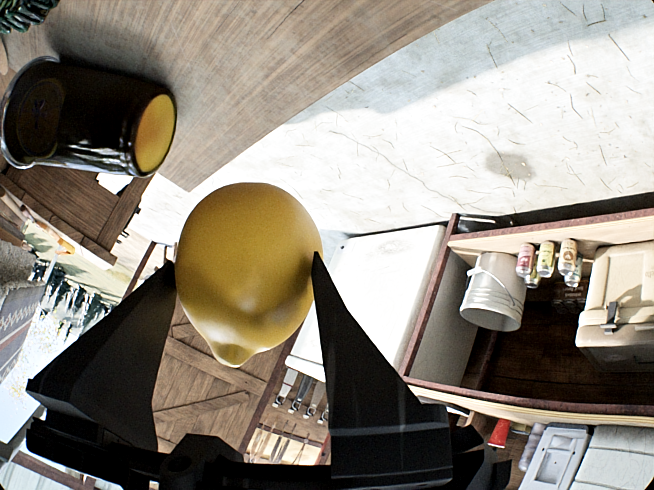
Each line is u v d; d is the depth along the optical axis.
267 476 0.101
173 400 2.899
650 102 0.747
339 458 0.086
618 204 1.188
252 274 0.140
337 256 2.411
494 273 1.517
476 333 2.040
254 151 2.009
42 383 0.096
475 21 0.888
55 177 1.118
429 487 0.090
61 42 0.231
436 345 1.729
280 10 0.158
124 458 0.104
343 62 0.176
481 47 0.957
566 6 0.684
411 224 2.039
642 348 0.888
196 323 0.149
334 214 2.303
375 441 0.088
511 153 1.277
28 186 1.053
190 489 0.079
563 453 0.888
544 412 0.952
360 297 2.018
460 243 1.641
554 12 0.724
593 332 1.034
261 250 0.142
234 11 0.167
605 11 0.618
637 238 1.037
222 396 3.108
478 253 1.646
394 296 1.821
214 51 0.199
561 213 1.419
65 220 1.134
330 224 2.452
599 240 1.170
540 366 1.620
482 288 1.508
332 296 0.129
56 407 0.101
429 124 1.339
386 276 1.946
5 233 0.710
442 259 1.678
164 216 3.949
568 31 0.750
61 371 0.101
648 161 0.927
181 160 0.352
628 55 0.679
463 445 0.104
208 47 0.198
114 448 0.108
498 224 1.698
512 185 1.424
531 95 1.017
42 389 0.094
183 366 2.988
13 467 2.099
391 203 1.934
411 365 1.523
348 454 0.086
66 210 1.138
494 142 1.271
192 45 0.200
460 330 1.832
